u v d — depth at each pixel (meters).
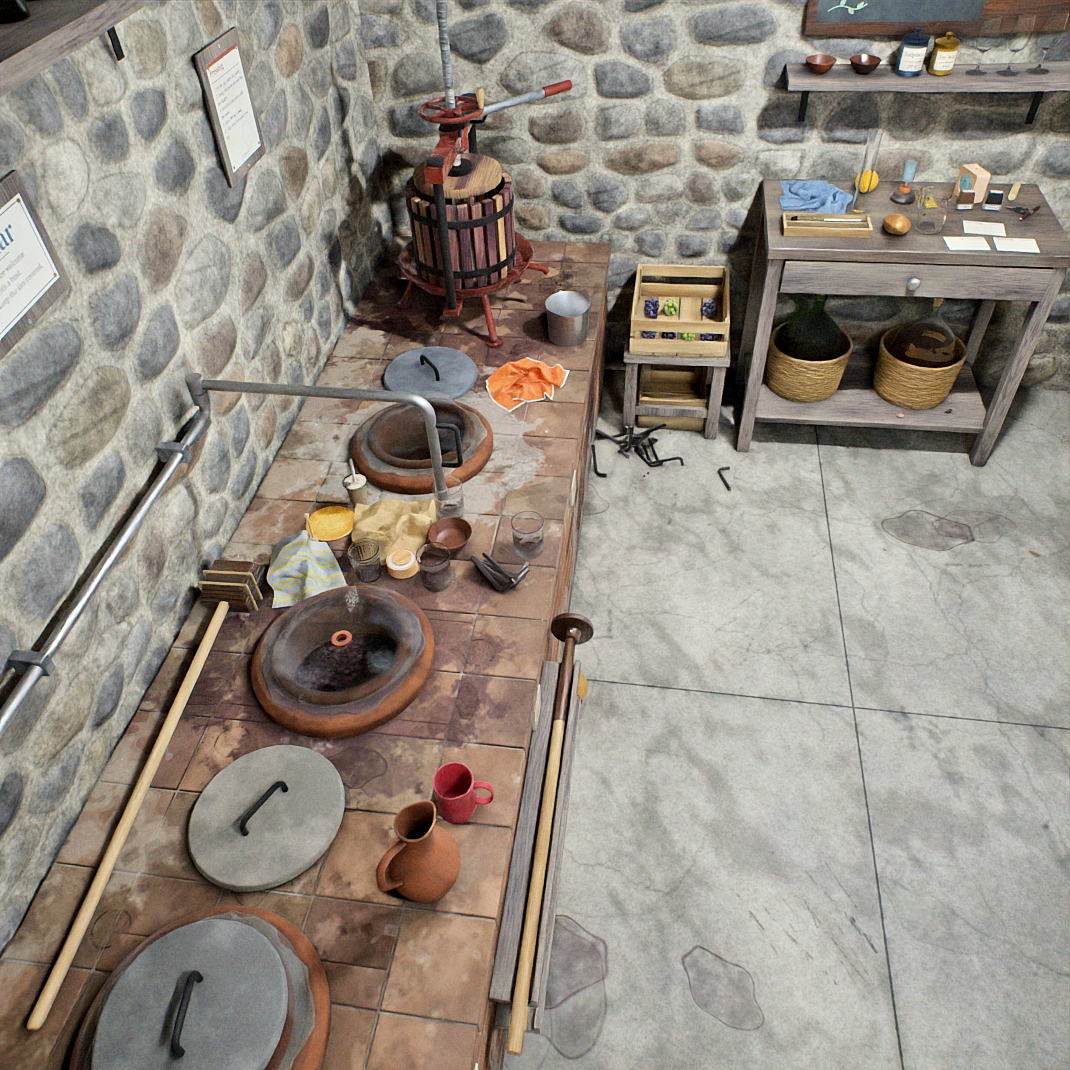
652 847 2.387
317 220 2.855
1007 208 3.035
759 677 2.764
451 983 1.582
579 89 3.167
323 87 2.836
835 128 3.134
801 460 3.489
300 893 1.709
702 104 3.151
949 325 3.613
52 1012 1.575
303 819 1.786
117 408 1.873
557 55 3.103
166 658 2.123
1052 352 3.634
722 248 3.508
